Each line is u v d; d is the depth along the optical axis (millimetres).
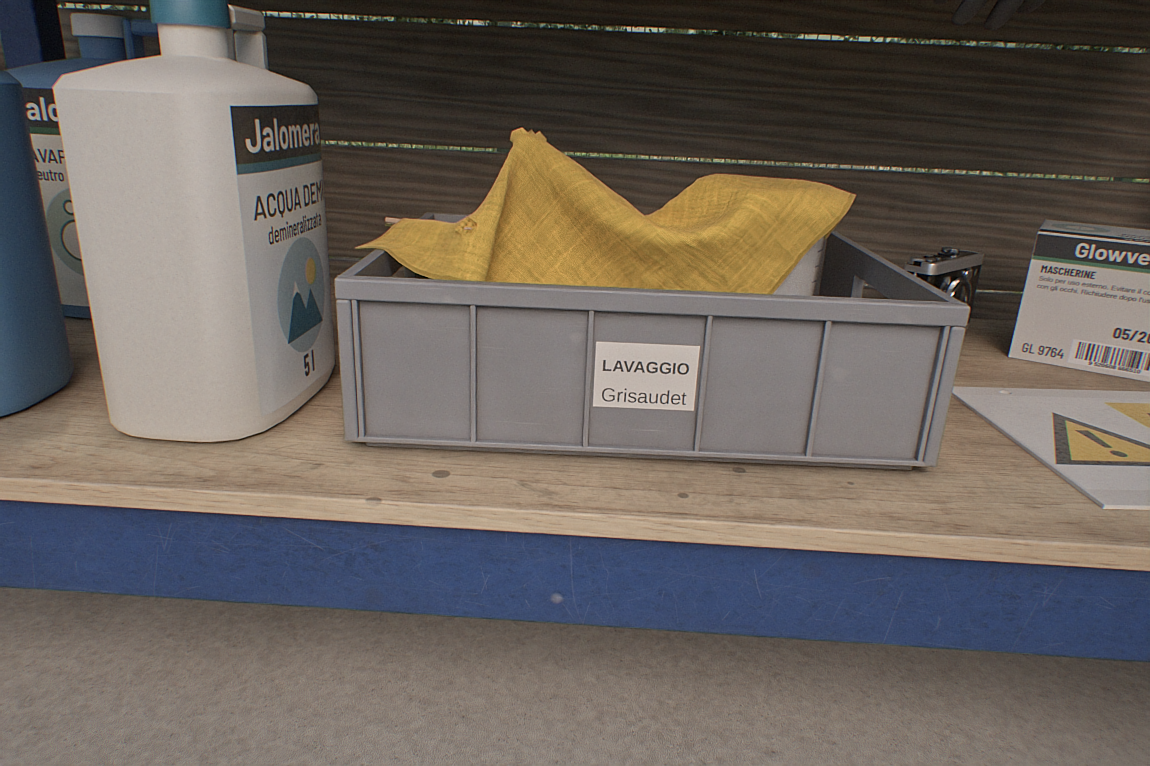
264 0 954
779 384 529
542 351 524
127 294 507
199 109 473
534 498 494
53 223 773
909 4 922
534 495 498
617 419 540
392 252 593
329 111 993
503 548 499
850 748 640
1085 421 649
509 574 505
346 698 669
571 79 967
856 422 538
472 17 949
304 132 576
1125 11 913
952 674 730
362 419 536
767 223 595
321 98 989
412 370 530
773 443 544
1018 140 966
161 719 639
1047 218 995
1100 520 498
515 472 526
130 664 697
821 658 743
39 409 591
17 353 569
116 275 504
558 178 610
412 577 509
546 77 968
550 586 507
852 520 485
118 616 757
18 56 882
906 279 582
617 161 997
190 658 707
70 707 647
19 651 706
